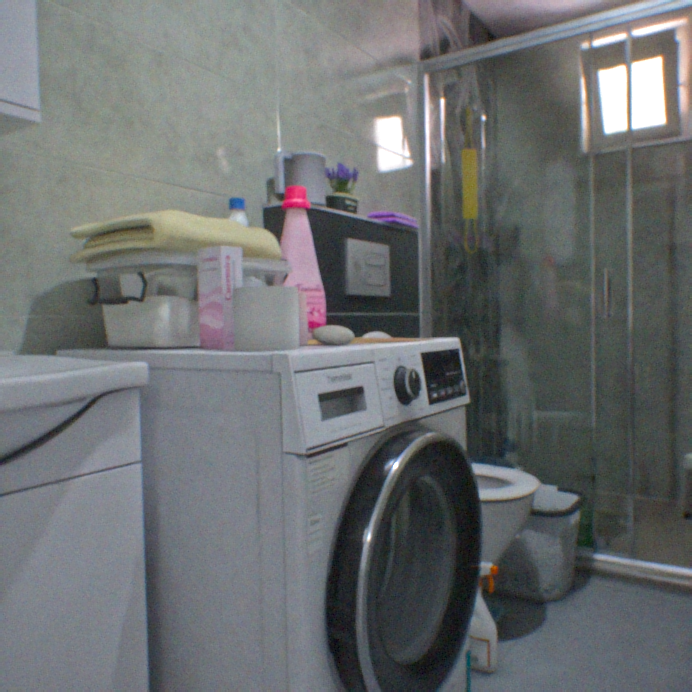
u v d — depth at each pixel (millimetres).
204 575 1004
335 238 1846
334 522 957
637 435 3008
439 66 2484
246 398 935
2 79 992
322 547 930
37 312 1199
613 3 2972
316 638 918
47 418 772
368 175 2217
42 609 825
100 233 1209
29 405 705
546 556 1997
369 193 2222
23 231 1176
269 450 915
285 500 902
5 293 1148
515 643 1745
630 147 2145
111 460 914
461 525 1260
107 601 907
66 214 1249
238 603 966
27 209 1182
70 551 858
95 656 891
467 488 1257
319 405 978
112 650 914
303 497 893
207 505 994
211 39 1580
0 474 780
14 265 1162
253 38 1711
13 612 793
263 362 914
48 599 832
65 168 1247
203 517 1000
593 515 2237
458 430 1352
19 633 799
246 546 952
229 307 1070
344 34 2087
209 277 1080
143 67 1405
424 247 2546
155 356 1040
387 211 2330
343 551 947
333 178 1961
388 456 1033
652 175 2929
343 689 988
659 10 2057
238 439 952
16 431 740
